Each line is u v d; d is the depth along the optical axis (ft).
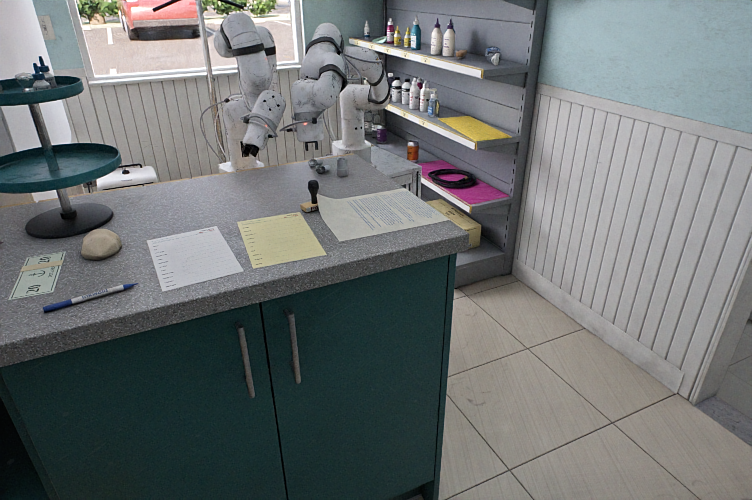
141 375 2.979
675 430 5.876
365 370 3.754
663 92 5.720
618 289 6.892
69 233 3.440
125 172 9.114
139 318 2.682
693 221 5.720
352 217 3.678
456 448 5.679
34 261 3.146
